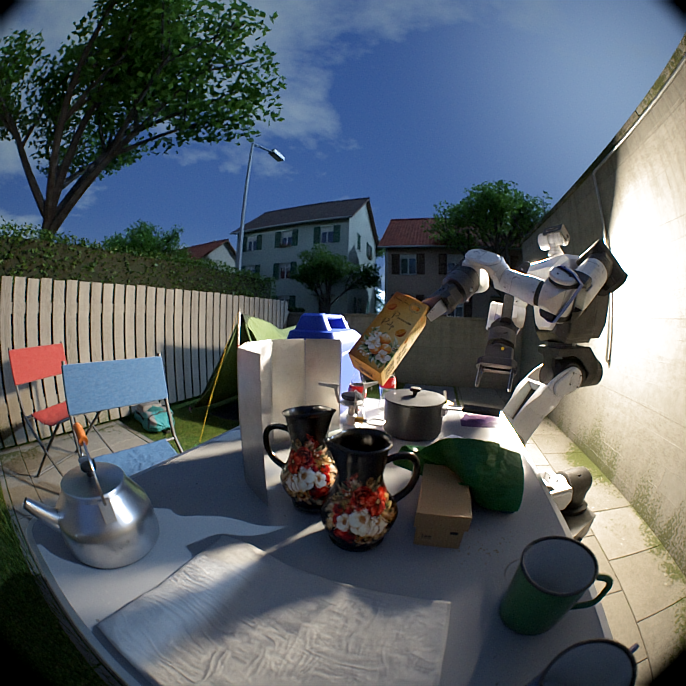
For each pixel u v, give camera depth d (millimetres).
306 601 193
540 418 794
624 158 906
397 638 145
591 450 1416
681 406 603
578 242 1805
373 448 329
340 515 277
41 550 122
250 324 2273
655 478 662
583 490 772
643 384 953
